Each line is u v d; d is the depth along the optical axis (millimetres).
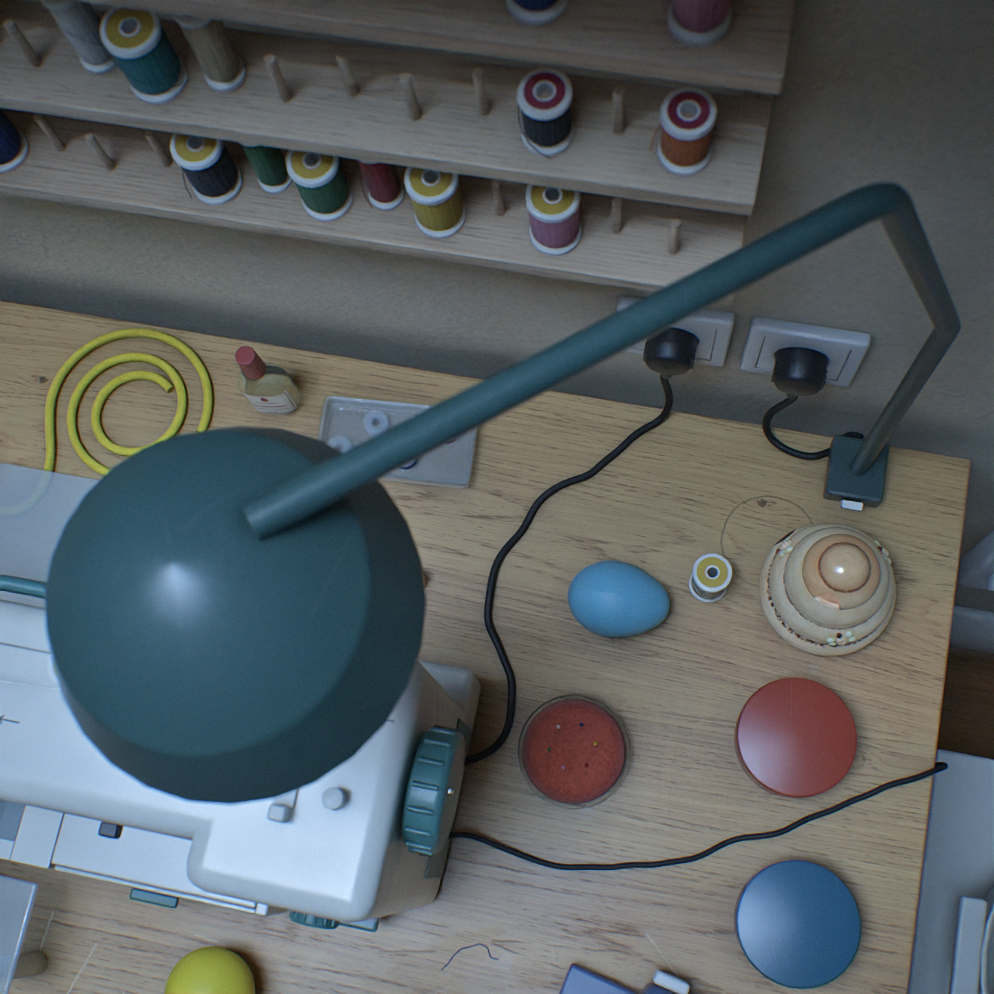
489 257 746
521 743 1011
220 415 1100
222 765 461
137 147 782
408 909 870
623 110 624
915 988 1292
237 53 671
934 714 993
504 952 973
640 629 989
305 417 1094
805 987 912
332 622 454
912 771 984
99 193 776
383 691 483
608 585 977
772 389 1039
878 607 954
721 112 641
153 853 937
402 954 978
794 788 946
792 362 930
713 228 740
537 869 986
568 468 1065
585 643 1027
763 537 1038
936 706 995
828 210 488
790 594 963
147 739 454
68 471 1098
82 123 789
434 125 652
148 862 935
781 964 916
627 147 640
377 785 715
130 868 935
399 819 736
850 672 1006
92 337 1128
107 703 453
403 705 726
